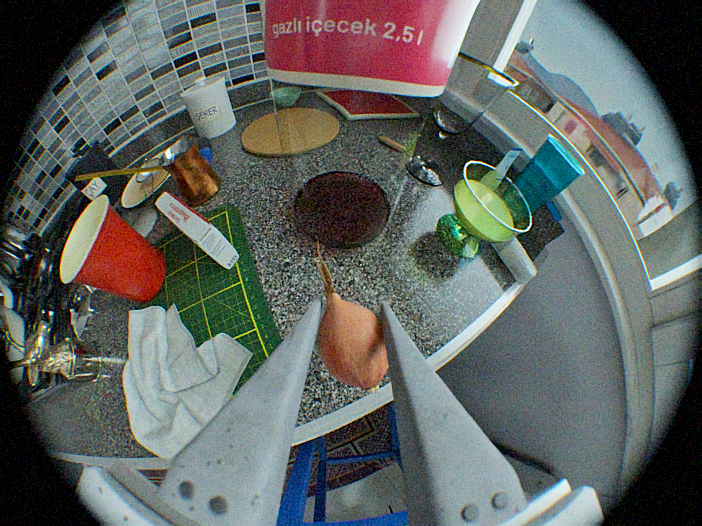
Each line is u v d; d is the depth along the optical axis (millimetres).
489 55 158
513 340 378
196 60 169
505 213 173
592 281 165
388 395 151
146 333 120
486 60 171
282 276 183
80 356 74
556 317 250
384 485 683
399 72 50
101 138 139
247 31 169
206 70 203
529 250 235
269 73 61
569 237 193
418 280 195
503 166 171
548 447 242
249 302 167
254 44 205
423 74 52
